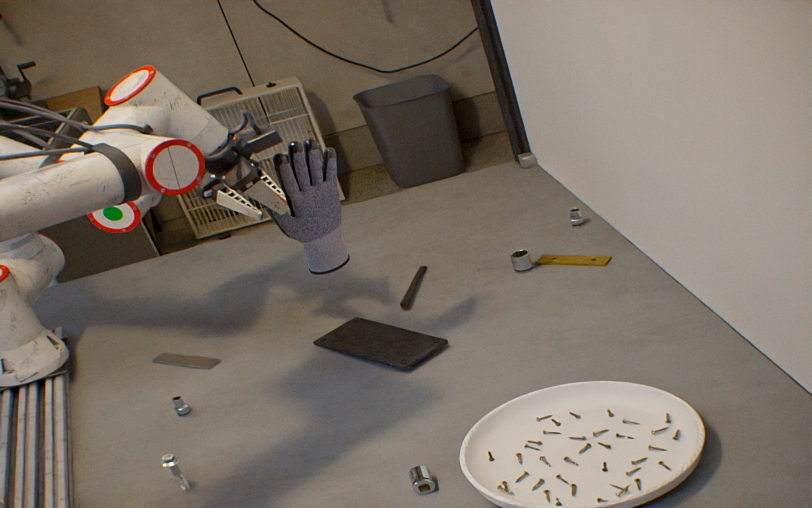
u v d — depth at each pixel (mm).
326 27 4175
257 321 2142
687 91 1566
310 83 4281
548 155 2387
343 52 4240
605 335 1846
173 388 1992
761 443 1532
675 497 1475
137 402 1976
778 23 1250
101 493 1759
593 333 1858
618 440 1591
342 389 1872
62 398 1986
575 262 2068
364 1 4150
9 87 3759
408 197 2493
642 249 2054
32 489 1757
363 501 1606
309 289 2210
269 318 2142
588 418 1649
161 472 1774
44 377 2057
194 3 4033
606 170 2058
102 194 1377
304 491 1655
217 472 1743
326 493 1640
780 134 1359
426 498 1582
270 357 2014
